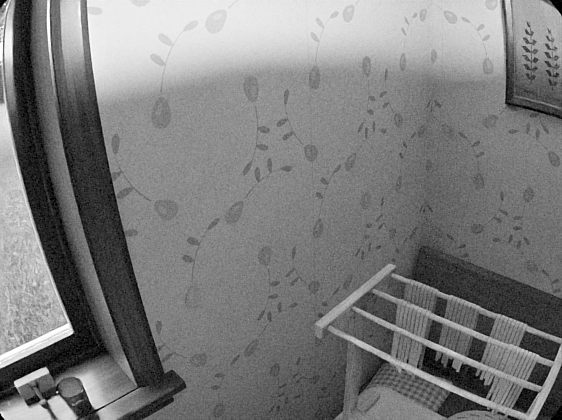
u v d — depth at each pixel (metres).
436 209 1.399
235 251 0.866
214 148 0.756
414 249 1.475
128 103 0.616
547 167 1.054
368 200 1.161
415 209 1.388
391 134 1.151
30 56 0.591
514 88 1.033
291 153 0.897
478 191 1.259
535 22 0.890
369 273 1.288
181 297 0.800
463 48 1.121
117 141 0.622
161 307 0.772
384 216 1.250
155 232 0.719
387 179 1.202
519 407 1.227
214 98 0.723
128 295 0.698
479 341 1.337
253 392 1.056
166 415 0.858
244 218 0.857
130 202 0.669
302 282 1.057
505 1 0.920
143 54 0.606
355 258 1.202
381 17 0.979
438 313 1.445
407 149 1.238
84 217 0.612
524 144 1.089
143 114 0.639
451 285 1.386
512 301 1.224
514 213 1.186
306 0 0.797
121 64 0.587
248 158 0.818
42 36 0.509
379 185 1.180
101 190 0.612
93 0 0.517
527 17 0.904
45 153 0.668
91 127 0.571
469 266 1.333
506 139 1.128
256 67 0.765
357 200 1.123
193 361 0.871
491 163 1.193
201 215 0.779
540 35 0.899
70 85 0.531
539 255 1.157
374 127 1.084
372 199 1.175
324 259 1.095
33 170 0.691
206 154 0.747
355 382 0.868
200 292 0.831
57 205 0.718
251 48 0.744
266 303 0.983
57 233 0.748
